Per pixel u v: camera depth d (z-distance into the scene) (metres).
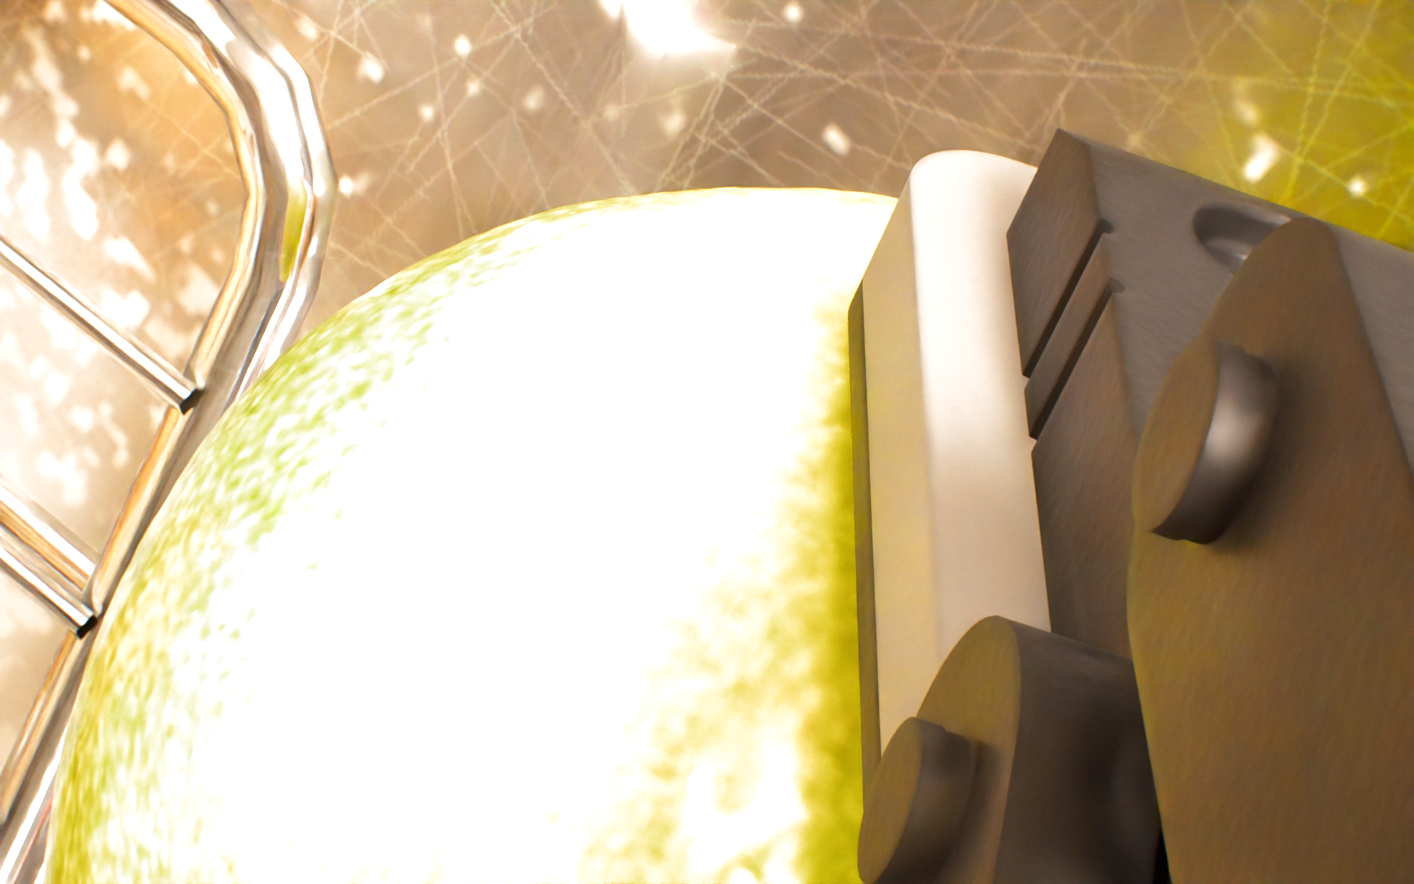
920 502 0.113
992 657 0.095
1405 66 0.212
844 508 0.131
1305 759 0.070
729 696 0.127
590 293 0.140
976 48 0.227
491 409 0.137
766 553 0.130
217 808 0.135
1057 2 0.223
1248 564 0.077
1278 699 0.073
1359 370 0.074
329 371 0.145
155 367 0.229
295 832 0.132
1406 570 0.068
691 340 0.136
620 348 0.137
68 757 0.148
